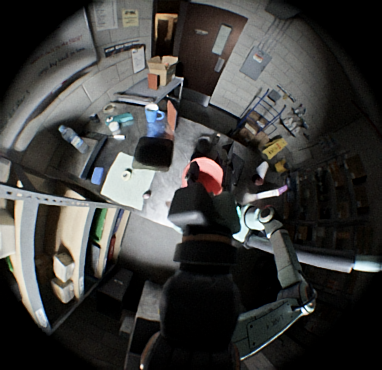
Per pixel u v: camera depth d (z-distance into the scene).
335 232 0.518
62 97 0.196
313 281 0.565
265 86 1.137
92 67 0.239
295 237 1.237
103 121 0.544
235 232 0.068
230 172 0.104
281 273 0.122
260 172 0.734
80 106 0.365
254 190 0.674
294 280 0.085
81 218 0.396
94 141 0.429
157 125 0.626
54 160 0.327
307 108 0.965
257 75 0.973
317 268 0.645
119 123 0.559
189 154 0.622
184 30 0.517
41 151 0.207
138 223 1.234
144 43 0.398
